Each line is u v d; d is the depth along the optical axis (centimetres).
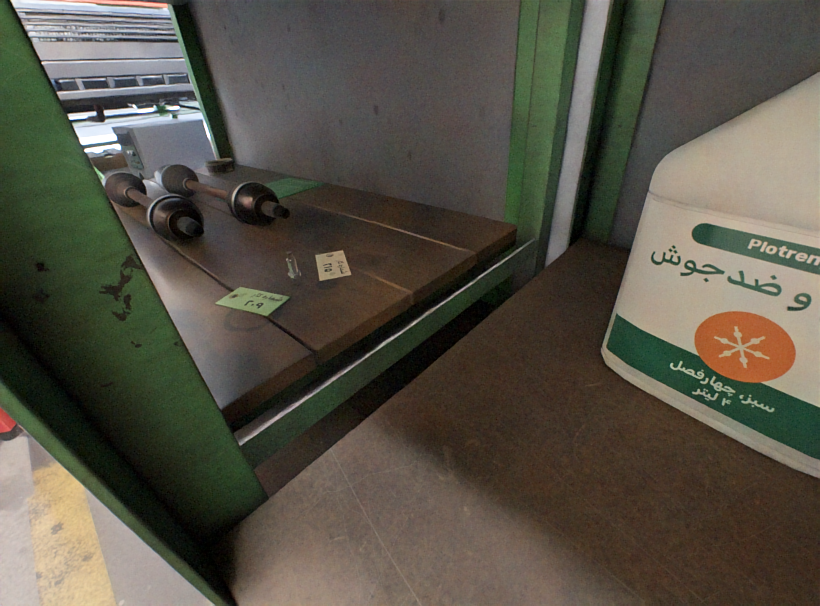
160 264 57.0
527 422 27.8
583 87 49.8
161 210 59.0
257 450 29.1
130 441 15.7
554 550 20.0
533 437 26.6
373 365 37.2
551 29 44.6
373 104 77.8
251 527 21.9
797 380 20.9
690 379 26.0
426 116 69.9
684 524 20.7
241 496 21.9
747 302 21.5
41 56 165.1
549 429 27.1
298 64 88.5
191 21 114.3
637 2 40.7
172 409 16.8
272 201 66.7
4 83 9.8
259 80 103.3
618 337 30.2
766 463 23.6
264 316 43.8
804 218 18.1
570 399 29.5
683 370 26.2
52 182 11.2
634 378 29.9
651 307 26.5
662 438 25.8
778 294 20.1
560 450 25.5
